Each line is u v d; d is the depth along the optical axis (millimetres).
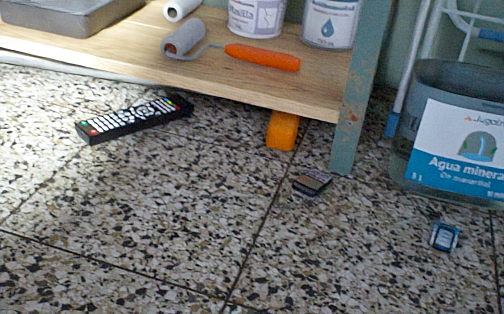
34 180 770
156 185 788
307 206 781
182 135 911
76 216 715
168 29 1024
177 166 833
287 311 616
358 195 815
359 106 793
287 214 761
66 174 789
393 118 935
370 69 760
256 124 963
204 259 672
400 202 810
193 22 958
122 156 841
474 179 785
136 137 890
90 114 937
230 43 923
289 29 1085
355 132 816
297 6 1121
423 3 873
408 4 1054
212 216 742
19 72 1044
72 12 899
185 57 872
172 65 890
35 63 1026
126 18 1051
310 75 909
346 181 843
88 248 668
